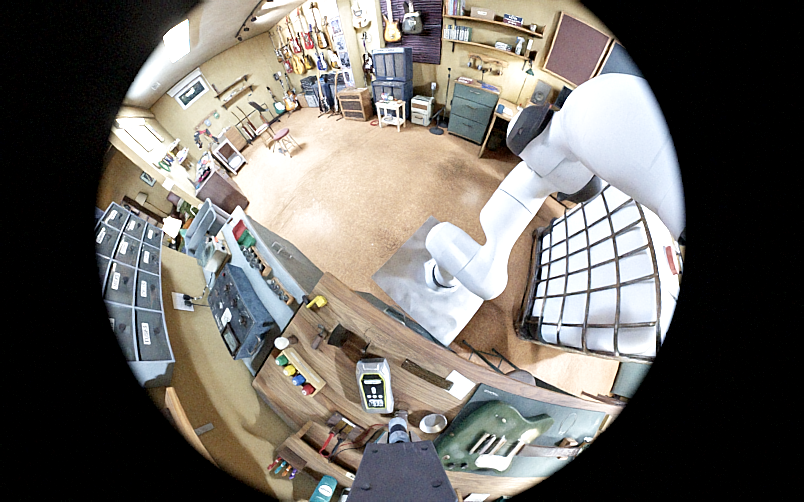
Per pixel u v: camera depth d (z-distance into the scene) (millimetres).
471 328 1112
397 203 1714
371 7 947
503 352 958
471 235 1478
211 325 418
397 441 89
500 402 257
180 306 313
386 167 1969
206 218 856
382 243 1534
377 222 1636
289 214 1810
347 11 1008
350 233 1611
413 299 657
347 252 1525
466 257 340
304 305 497
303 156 2324
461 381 340
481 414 241
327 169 2081
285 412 293
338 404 329
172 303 280
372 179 1900
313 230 1670
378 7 965
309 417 294
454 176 1817
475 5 599
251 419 193
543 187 222
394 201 1728
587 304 438
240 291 464
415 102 2038
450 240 361
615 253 346
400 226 1593
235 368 345
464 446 184
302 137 2651
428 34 1181
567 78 669
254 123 3044
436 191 1739
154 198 1289
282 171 2233
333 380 373
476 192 1691
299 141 2594
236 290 458
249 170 2482
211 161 1519
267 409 278
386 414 309
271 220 1808
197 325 341
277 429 220
